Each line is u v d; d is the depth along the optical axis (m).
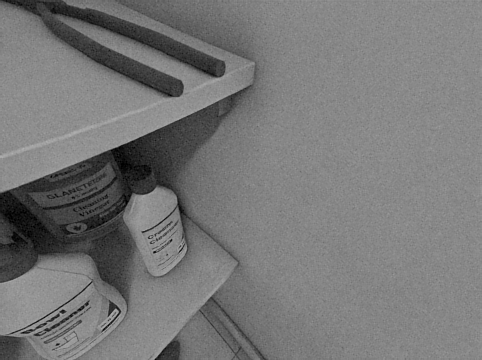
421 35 0.147
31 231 0.541
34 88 0.170
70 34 0.209
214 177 0.386
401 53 0.155
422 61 0.151
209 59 0.193
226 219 0.436
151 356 0.395
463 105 0.150
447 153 0.166
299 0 0.177
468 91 0.147
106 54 0.189
